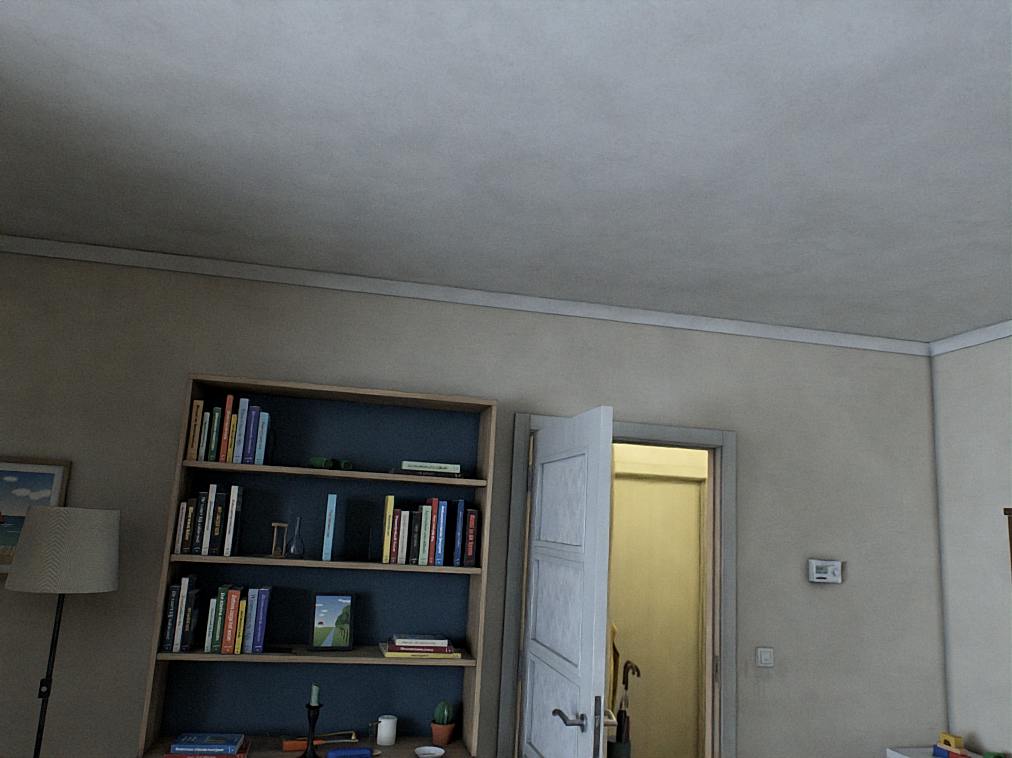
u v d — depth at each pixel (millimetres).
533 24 1546
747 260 2802
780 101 1769
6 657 2785
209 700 2883
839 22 1488
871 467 3658
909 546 3629
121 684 2847
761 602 3427
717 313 3497
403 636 2897
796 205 2316
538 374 3390
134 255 3088
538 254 2865
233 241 2915
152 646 2635
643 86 1740
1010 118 1784
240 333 3152
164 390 3053
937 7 1431
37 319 3000
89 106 1971
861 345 3750
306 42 1649
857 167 2059
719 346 3599
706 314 3523
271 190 2427
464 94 1815
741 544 3454
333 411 3159
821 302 3247
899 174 2085
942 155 1970
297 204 2526
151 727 2668
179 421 3045
